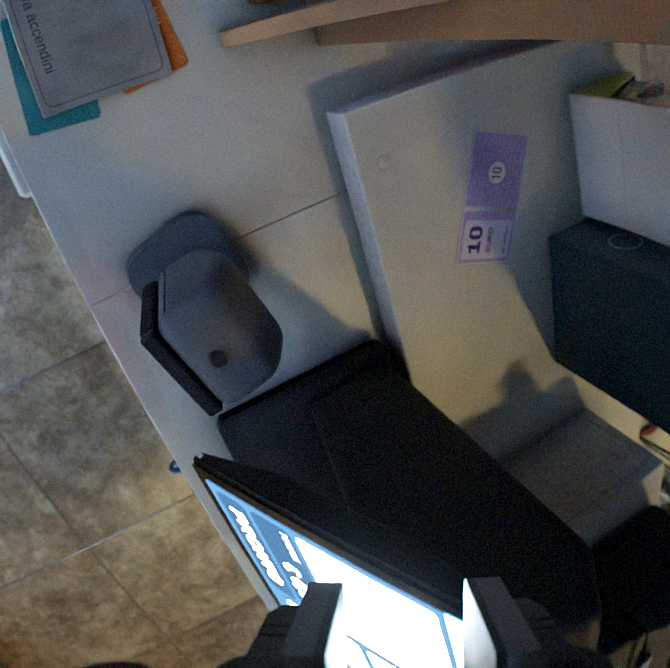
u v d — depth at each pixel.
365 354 0.552
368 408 0.497
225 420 0.530
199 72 0.417
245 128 0.449
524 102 0.506
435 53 0.489
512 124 0.510
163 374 0.501
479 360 0.607
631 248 0.522
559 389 0.689
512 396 0.654
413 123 0.469
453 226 0.526
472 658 0.095
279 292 0.518
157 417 0.515
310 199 0.496
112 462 1.661
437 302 0.552
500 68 0.482
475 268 0.556
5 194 1.269
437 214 0.514
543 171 0.546
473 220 0.532
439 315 0.560
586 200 0.575
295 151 0.473
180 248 0.447
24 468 1.549
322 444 0.561
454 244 0.534
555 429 0.716
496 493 0.385
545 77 0.505
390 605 0.305
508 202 0.542
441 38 0.303
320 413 0.512
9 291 1.357
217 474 0.379
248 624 2.190
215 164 0.450
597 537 0.616
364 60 0.466
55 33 0.360
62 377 1.500
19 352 1.424
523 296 0.599
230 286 0.348
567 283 0.584
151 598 1.929
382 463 0.439
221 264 0.354
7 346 1.404
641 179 0.490
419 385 0.584
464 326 0.579
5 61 0.357
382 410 0.490
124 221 0.437
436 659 0.313
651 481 0.623
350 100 0.475
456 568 0.345
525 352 0.634
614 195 0.534
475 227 0.536
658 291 0.470
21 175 0.425
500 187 0.531
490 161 0.515
